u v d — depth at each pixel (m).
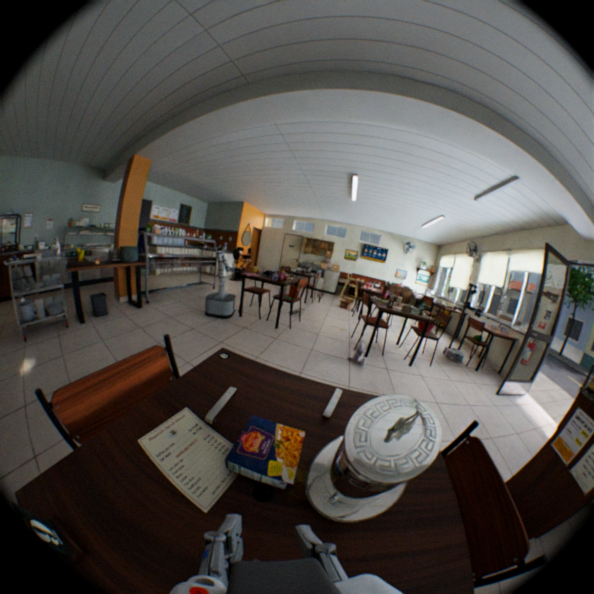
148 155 1.563
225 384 0.436
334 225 6.247
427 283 5.603
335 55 0.518
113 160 1.620
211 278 5.034
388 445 0.165
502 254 2.198
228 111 1.024
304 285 2.795
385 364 2.004
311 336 2.501
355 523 0.129
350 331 2.963
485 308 2.674
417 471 0.119
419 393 1.454
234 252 5.191
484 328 1.941
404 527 0.100
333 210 4.863
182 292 3.181
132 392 0.299
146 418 0.237
